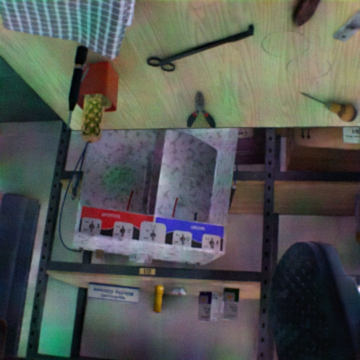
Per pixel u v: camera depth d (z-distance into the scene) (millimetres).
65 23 564
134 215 1537
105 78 739
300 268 177
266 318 1769
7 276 127
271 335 2130
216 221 1704
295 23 627
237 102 841
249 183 1948
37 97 2520
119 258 2444
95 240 1532
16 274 130
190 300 2304
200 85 799
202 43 689
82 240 1550
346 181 1868
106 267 1962
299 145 2014
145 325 2311
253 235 2337
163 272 1906
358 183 1854
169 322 2292
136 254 1672
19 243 137
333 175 1882
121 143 1749
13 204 145
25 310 2463
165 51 715
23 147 2775
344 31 624
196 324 2263
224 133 1741
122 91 839
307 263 171
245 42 677
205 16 631
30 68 788
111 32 551
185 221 1569
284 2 590
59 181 2131
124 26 558
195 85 800
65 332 2383
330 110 799
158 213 1763
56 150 2720
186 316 2284
